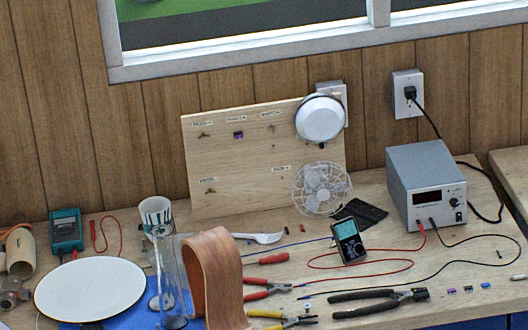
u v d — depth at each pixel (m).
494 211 3.459
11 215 3.567
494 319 3.235
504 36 3.557
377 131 3.631
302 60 3.492
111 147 3.520
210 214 3.524
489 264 3.261
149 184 3.591
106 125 3.487
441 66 3.569
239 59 3.471
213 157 3.444
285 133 3.445
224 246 3.008
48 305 3.234
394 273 3.264
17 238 3.395
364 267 3.295
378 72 3.546
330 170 3.521
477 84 3.613
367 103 3.585
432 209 3.377
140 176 3.575
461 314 3.140
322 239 3.411
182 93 3.479
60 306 3.236
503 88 3.632
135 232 3.505
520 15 3.547
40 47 3.354
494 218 3.432
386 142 3.652
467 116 3.655
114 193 3.587
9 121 3.436
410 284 3.222
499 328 3.251
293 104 3.409
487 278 3.220
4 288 3.264
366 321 3.115
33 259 3.348
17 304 3.278
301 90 3.533
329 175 3.527
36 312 3.245
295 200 3.547
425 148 3.502
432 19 3.516
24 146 3.477
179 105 3.494
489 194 3.528
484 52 3.570
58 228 3.484
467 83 3.606
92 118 3.471
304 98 3.401
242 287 3.063
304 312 3.161
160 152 3.551
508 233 3.371
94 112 3.464
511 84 3.631
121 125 3.494
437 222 3.398
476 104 3.642
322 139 3.424
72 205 3.583
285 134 3.447
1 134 3.450
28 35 3.334
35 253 3.392
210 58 3.456
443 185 3.349
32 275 3.377
